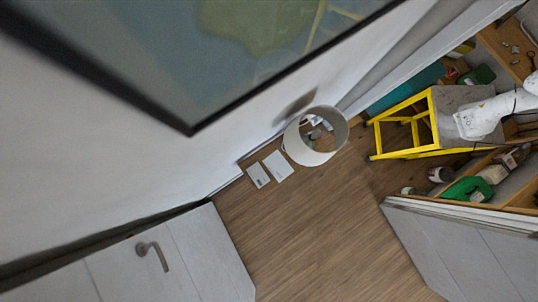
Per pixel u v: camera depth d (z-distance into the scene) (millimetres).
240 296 1205
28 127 158
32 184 219
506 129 1366
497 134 1012
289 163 928
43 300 367
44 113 155
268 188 908
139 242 661
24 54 116
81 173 258
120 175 331
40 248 402
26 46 101
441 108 1024
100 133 213
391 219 1593
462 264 1104
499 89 1369
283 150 926
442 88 1041
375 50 662
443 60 1429
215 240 1283
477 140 1004
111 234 691
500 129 1016
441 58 1431
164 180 508
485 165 1345
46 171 215
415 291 1591
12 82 125
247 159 925
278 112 605
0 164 172
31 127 159
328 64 486
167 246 789
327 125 1711
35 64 124
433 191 1684
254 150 987
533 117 1304
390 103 1401
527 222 780
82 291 433
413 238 1433
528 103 781
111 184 340
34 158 189
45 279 385
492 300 1032
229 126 446
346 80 826
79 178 265
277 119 682
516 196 935
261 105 452
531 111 1295
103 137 222
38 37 100
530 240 721
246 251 1599
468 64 1436
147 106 196
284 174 919
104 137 223
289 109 659
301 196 1675
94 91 165
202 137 405
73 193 290
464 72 1420
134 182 396
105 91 152
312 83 549
